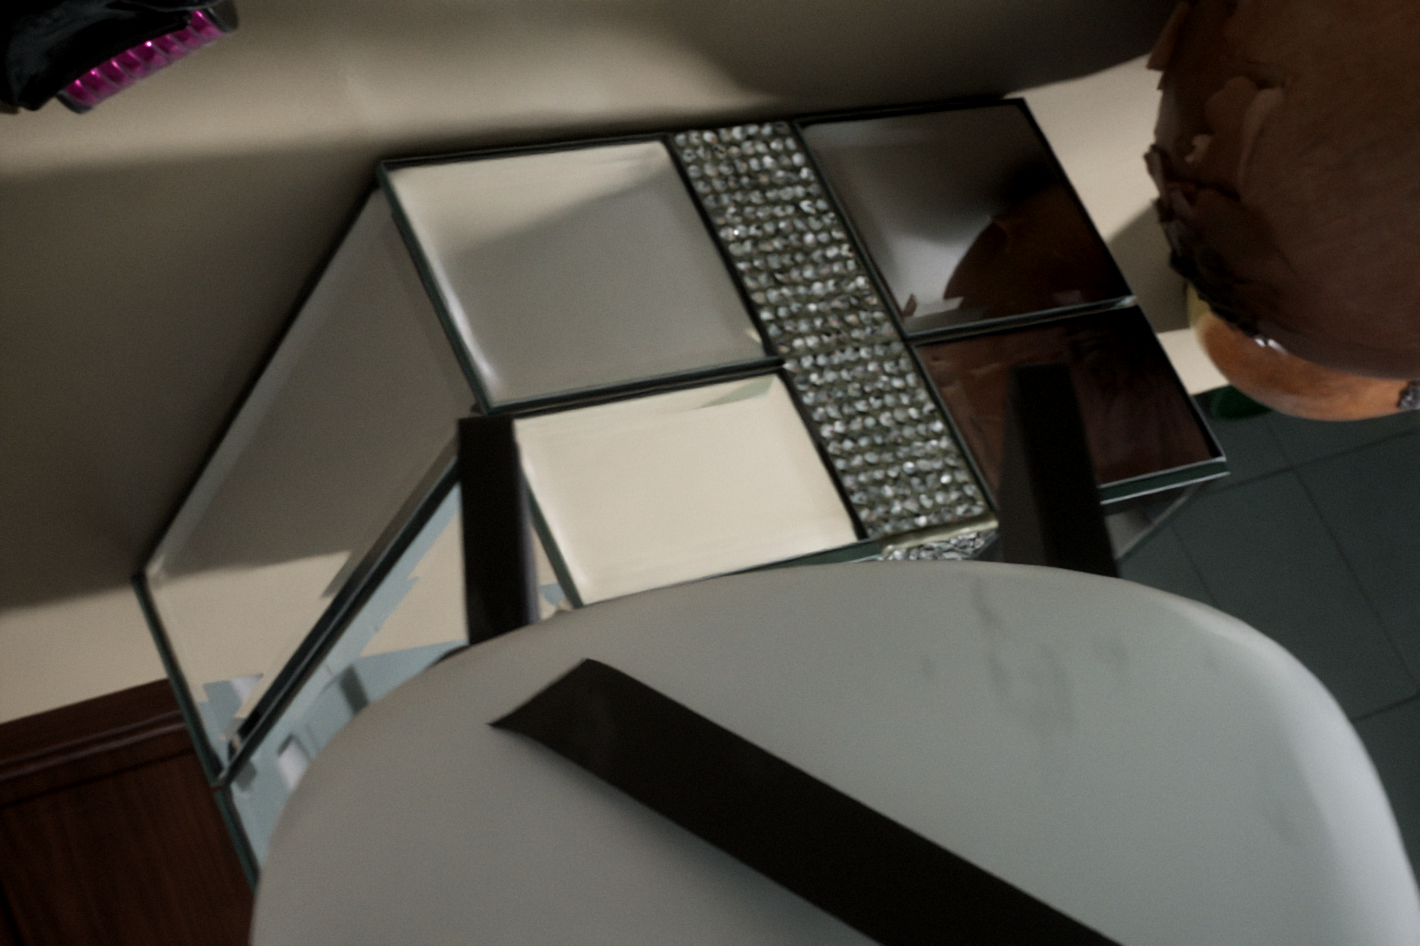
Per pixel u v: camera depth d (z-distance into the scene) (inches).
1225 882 5.76
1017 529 7.46
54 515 15.89
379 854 6.03
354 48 12.73
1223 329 20.72
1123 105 17.47
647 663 6.04
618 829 5.75
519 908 5.72
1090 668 6.05
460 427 7.21
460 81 13.45
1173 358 22.90
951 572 6.25
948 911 5.21
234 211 13.61
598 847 5.74
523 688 6.11
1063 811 5.75
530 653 6.20
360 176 13.86
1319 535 118.97
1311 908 5.85
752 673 5.96
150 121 12.52
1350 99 14.51
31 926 89.74
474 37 13.13
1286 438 121.13
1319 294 14.99
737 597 6.17
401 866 5.96
